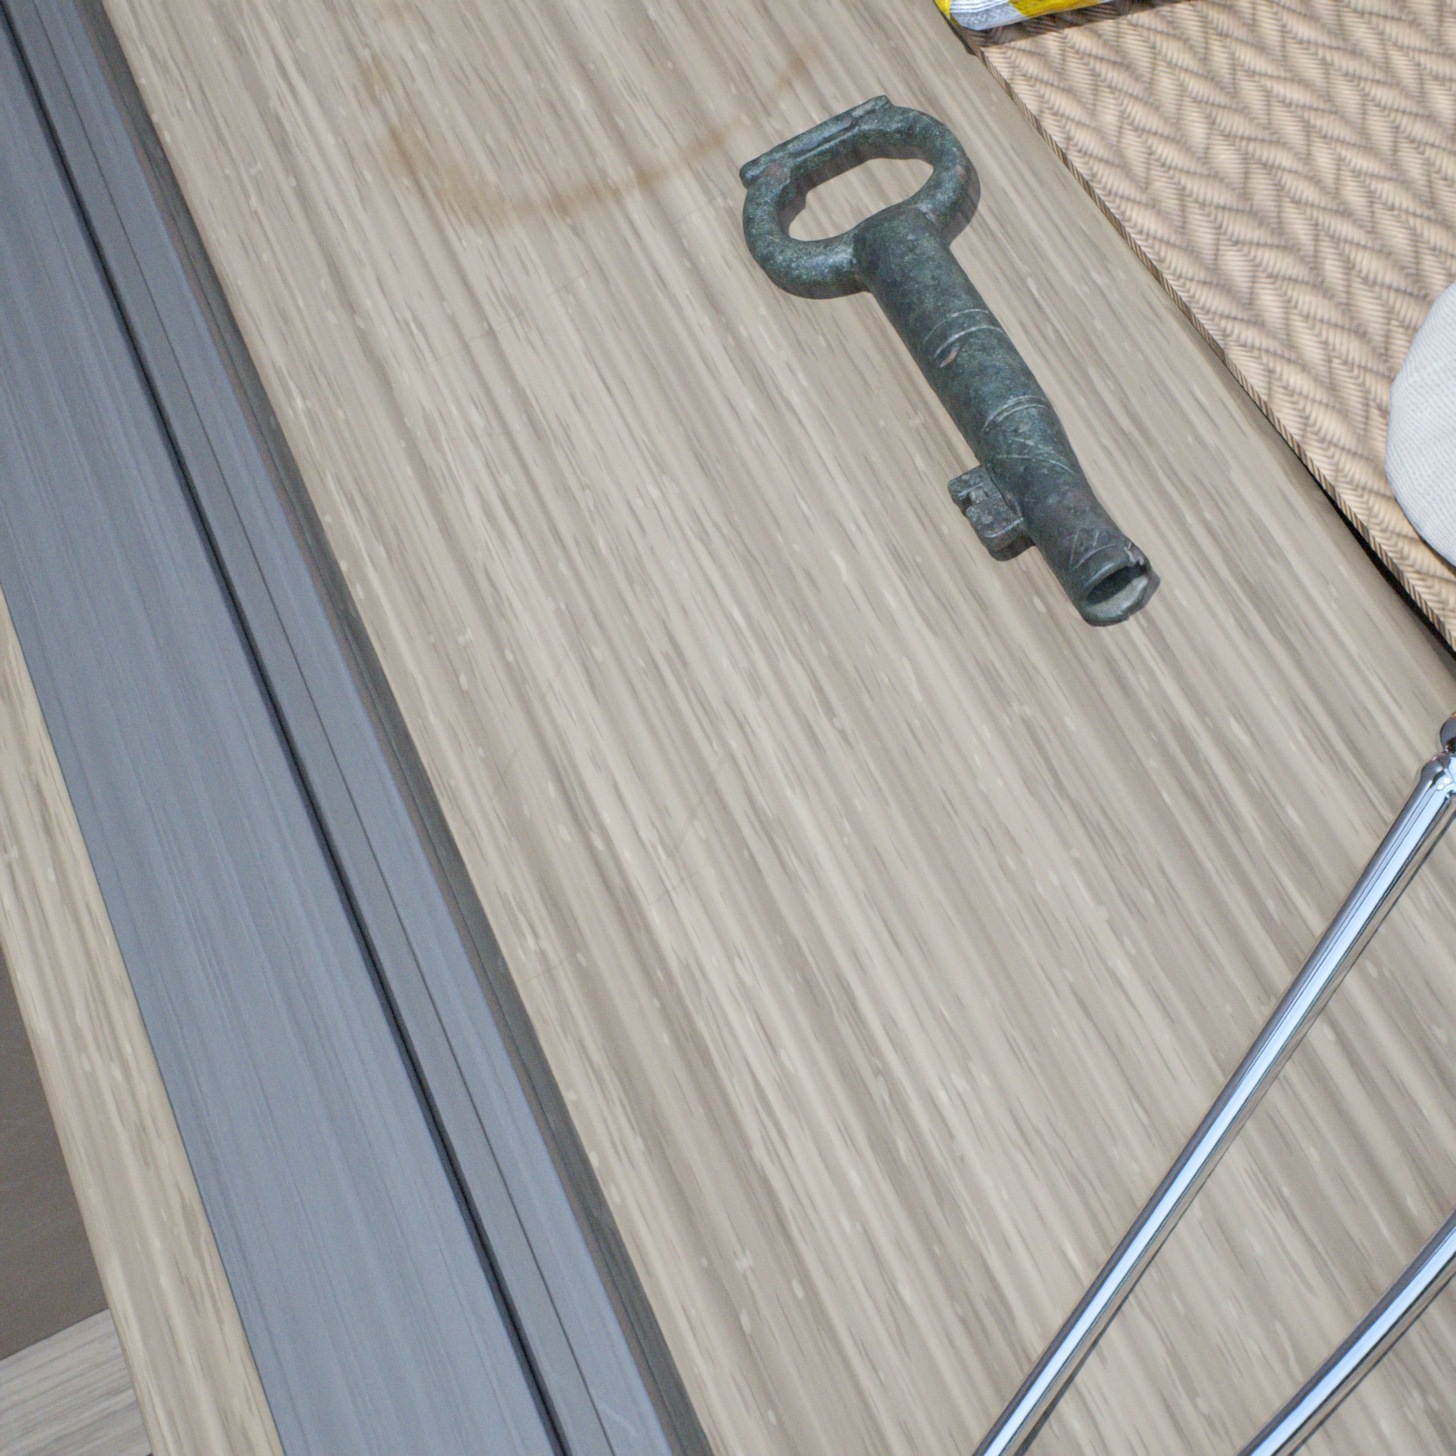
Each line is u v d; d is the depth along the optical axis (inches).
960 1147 12.48
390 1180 12.48
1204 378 14.28
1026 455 13.82
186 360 15.26
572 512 14.77
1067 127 15.15
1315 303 14.19
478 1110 12.55
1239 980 12.58
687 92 16.12
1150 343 14.47
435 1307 12.12
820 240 14.95
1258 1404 11.61
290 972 13.14
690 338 15.19
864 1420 11.96
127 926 13.48
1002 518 13.81
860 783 13.54
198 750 13.91
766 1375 12.16
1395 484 13.44
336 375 15.64
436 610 14.65
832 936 13.16
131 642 14.36
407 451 15.24
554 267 15.67
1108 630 13.66
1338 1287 11.78
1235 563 13.69
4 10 17.40
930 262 14.54
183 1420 12.67
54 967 14.07
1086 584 13.40
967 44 15.81
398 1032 13.06
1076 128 15.13
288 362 15.77
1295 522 13.73
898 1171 12.49
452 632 14.56
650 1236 12.61
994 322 14.34
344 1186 12.51
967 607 13.91
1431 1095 12.11
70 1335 46.19
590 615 14.41
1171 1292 11.93
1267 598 13.54
